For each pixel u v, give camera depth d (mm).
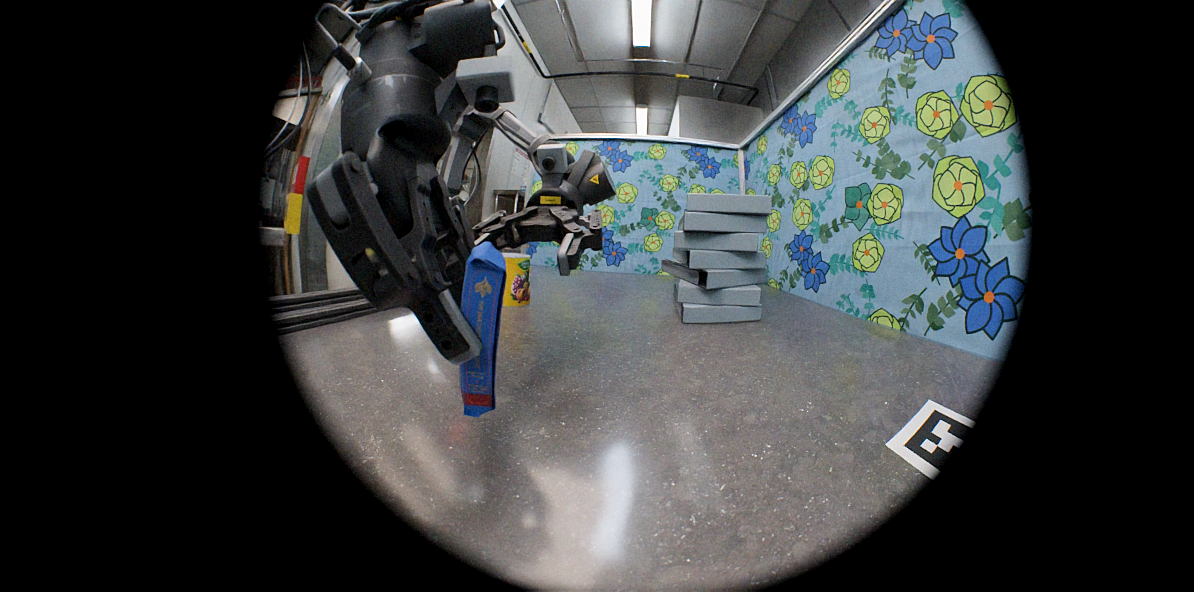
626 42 1792
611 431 112
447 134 90
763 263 361
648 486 65
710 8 1279
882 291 225
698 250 365
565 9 1306
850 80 273
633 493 60
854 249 308
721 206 356
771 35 1415
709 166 888
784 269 557
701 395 158
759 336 278
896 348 136
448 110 84
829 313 324
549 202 242
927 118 126
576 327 304
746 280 368
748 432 103
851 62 254
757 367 196
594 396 152
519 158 1926
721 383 175
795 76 1427
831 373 147
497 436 80
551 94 2394
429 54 67
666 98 2817
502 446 74
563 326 300
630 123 3622
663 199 871
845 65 273
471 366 78
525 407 119
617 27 1584
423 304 59
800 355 202
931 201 141
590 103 2984
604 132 3995
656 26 1564
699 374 195
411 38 53
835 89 324
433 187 90
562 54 1911
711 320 348
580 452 87
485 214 1478
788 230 555
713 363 216
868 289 258
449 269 103
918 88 126
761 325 321
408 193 65
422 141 77
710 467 77
